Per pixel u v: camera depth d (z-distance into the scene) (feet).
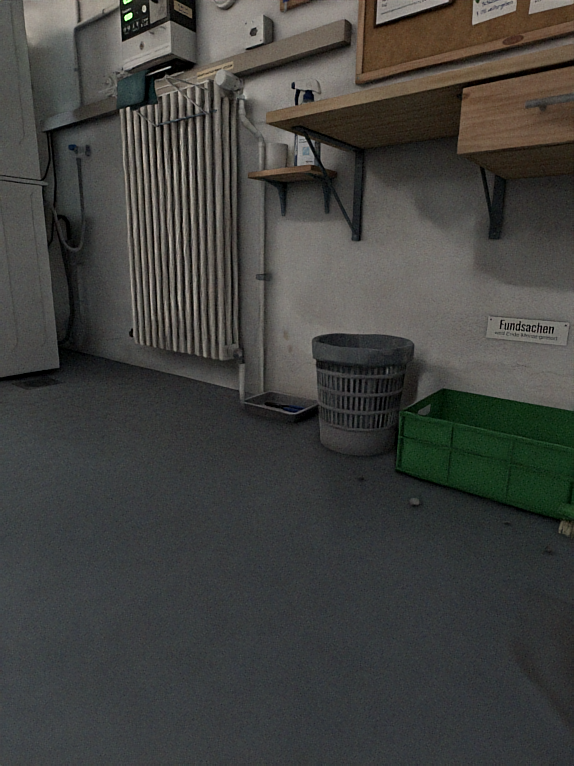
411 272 4.807
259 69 5.426
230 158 5.683
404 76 4.511
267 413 5.437
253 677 2.070
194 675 2.076
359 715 1.905
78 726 1.844
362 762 1.726
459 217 4.433
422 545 3.050
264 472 4.060
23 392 6.331
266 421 5.336
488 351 4.482
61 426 5.087
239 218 6.074
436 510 3.481
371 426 4.347
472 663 2.159
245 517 3.350
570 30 3.629
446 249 4.559
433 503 3.581
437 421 3.753
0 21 6.130
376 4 4.469
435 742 1.802
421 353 4.893
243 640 2.270
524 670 2.124
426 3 4.202
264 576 2.730
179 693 1.989
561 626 2.384
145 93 5.039
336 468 4.159
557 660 2.182
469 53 4.077
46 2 7.772
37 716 1.881
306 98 4.839
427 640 2.286
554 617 2.444
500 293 4.330
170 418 5.390
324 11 4.883
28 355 7.066
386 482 3.909
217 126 5.412
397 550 2.993
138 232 6.687
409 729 1.850
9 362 6.871
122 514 3.366
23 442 4.637
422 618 2.427
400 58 4.457
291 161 5.447
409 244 4.769
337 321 5.449
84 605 2.483
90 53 7.311
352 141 4.544
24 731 1.821
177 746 1.774
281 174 4.980
